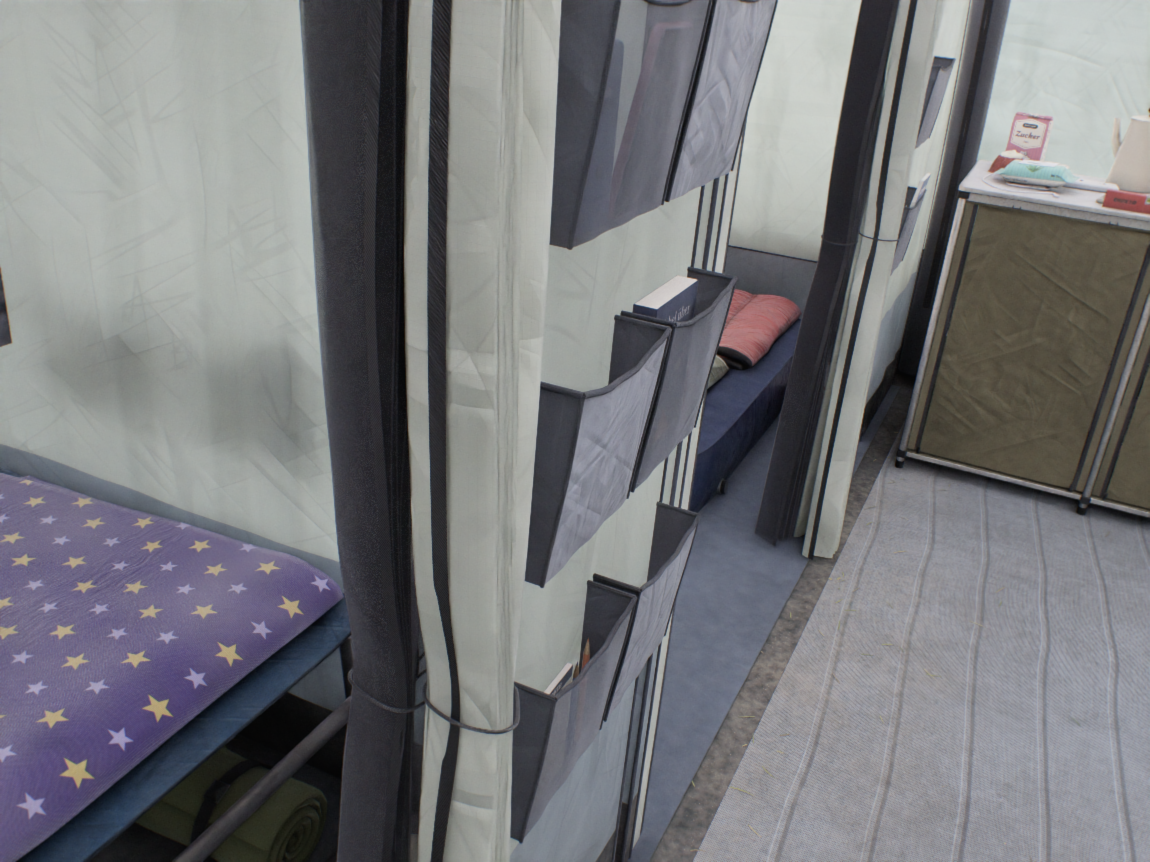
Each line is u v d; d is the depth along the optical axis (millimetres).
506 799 855
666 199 926
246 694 1325
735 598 2325
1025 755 1939
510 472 707
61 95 1478
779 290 3655
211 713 1289
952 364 2842
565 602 1059
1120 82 2937
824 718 1986
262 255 1426
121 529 1531
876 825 1751
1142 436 2703
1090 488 2798
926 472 2992
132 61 1408
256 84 1328
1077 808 1826
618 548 1178
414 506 740
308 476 1535
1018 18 2950
